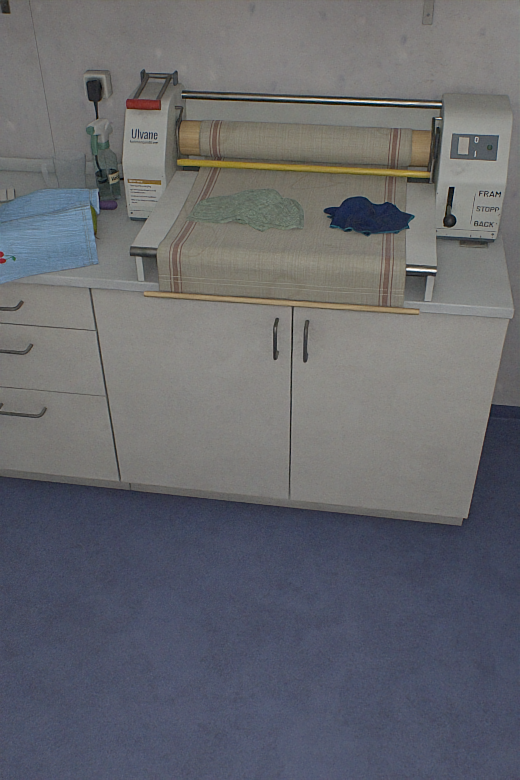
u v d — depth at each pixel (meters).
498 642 2.049
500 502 2.437
